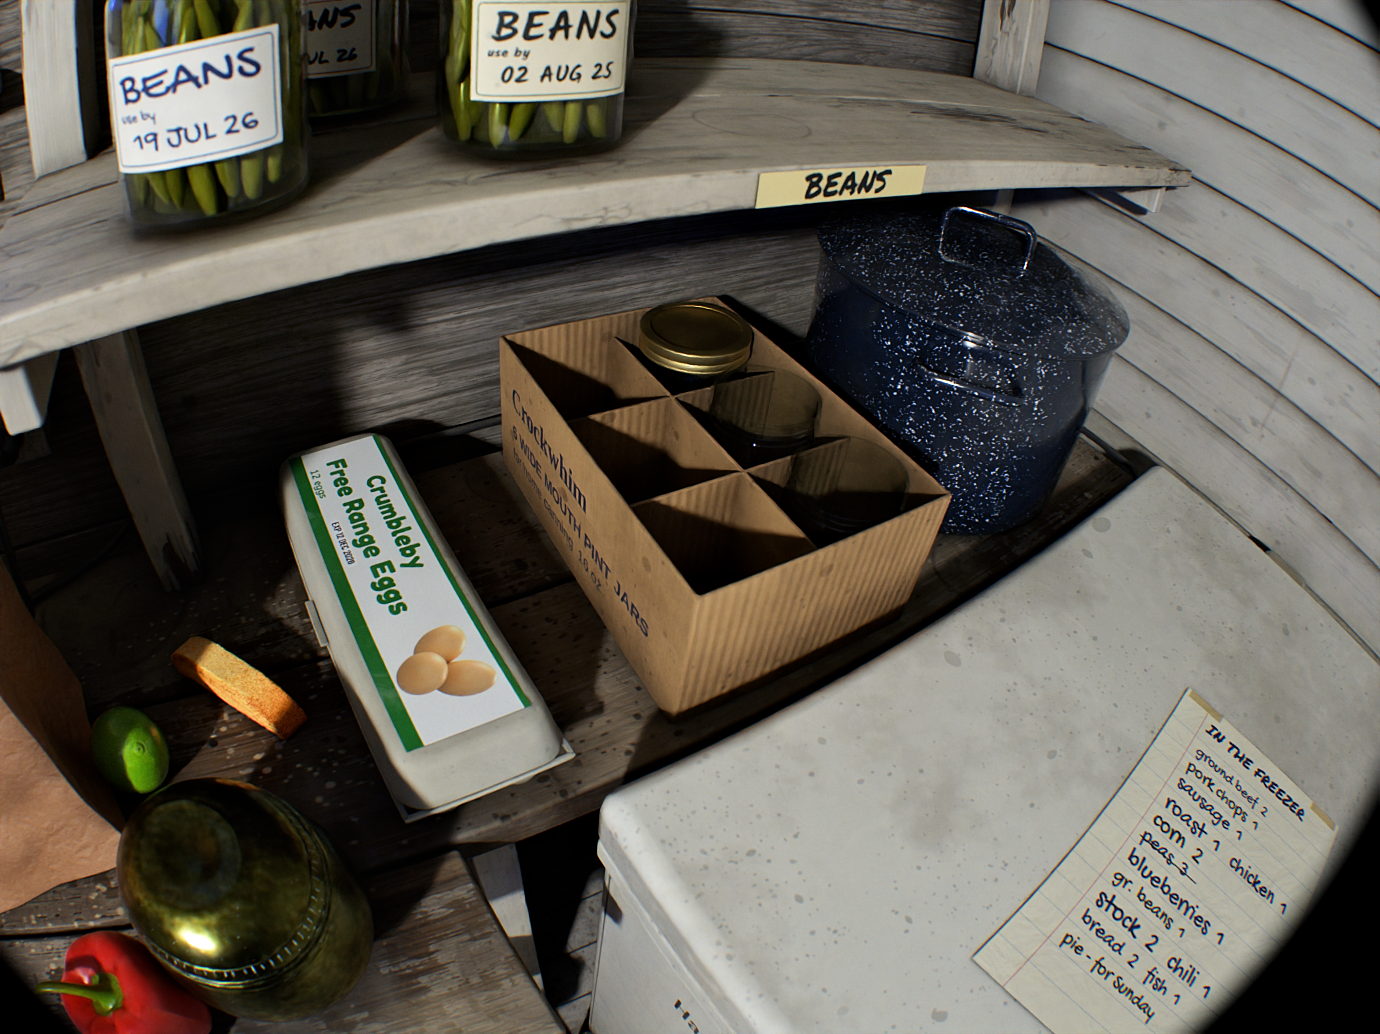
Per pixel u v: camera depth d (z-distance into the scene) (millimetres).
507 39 260
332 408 605
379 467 538
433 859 369
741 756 382
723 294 759
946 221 608
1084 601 479
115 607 477
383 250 249
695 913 306
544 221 275
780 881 319
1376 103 355
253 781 389
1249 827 301
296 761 408
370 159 297
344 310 566
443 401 660
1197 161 572
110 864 306
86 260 214
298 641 485
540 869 1154
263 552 549
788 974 276
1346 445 476
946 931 289
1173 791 338
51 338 195
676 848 334
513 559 573
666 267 705
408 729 367
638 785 366
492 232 267
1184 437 668
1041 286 550
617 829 348
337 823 378
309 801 386
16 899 254
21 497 473
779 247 763
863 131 397
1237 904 257
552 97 278
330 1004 245
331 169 286
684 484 590
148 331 482
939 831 339
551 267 643
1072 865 310
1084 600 480
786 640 468
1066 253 764
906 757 380
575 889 1124
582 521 517
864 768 375
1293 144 462
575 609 538
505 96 273
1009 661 436
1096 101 660
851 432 551
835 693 418
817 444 591
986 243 606
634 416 572
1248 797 320
